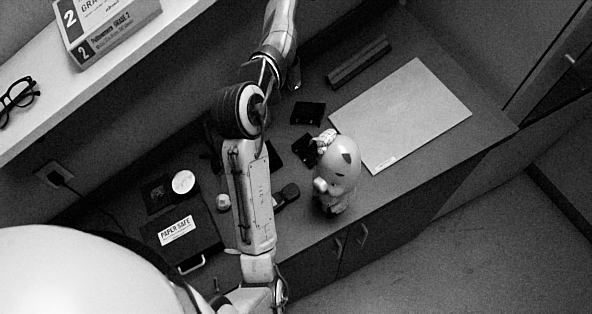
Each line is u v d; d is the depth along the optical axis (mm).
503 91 777
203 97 918
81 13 534
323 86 920
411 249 1545
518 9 661
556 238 1373
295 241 867
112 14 510
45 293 82
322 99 914
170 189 1018
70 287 86
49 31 619
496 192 1474
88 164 955
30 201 986
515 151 1104
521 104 790
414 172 801
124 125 891
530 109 840
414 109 820
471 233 1477
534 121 930
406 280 1528
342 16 876
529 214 1419
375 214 909
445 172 788
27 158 856
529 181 1440
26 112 598
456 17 797
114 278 96
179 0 524
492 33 734
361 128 855
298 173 898
